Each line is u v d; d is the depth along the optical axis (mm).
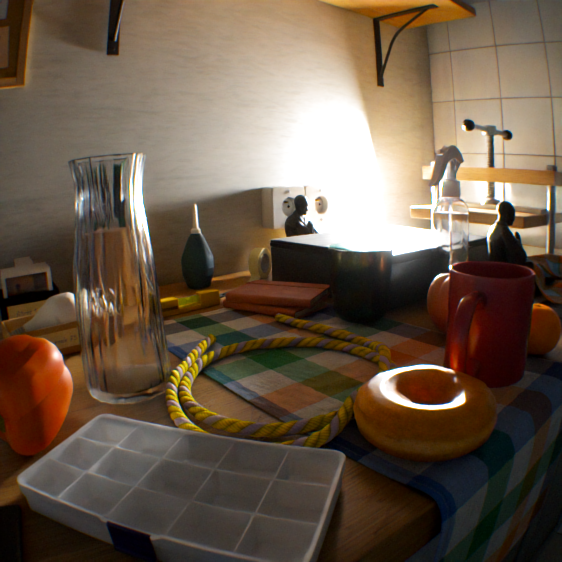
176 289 787
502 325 357
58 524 214
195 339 532
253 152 898
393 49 1107
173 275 835
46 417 280
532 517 406
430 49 1195
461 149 1199
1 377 264
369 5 944
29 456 280
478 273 427
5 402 259
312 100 968
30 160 635
